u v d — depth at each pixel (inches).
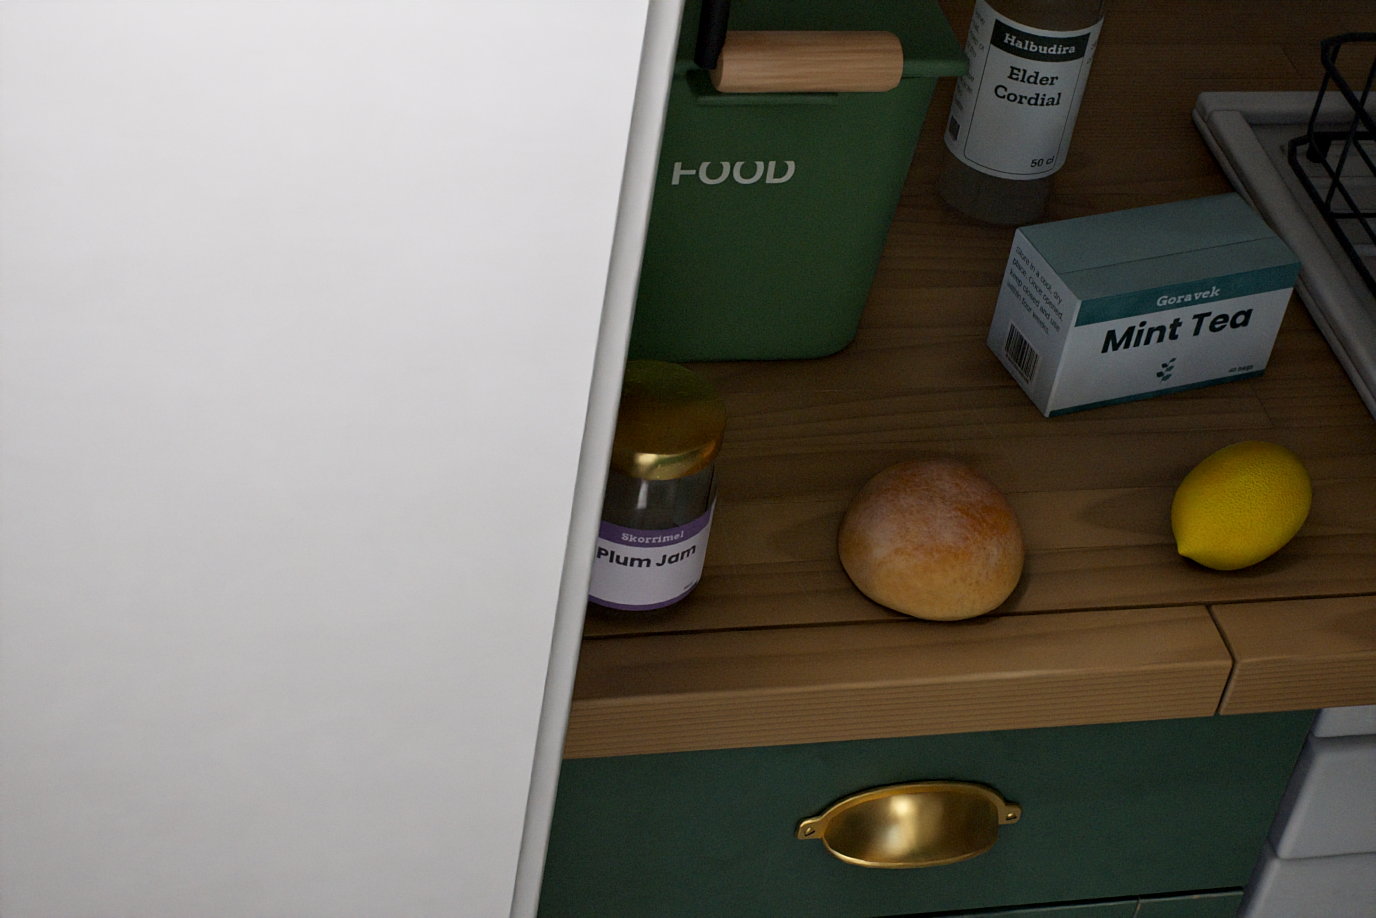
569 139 36.22
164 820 42.78
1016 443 58.40
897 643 53.35
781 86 46.04
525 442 39.42
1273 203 64.99
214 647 40.66
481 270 37.28
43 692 40.50
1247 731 57.06
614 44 35.42
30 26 33.43
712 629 52.97
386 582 40.58
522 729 43.22
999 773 56.19
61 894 43.34
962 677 52.97
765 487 56.22
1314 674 55.09
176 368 37.22
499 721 42.99
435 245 36.85
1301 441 59.82
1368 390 60.89
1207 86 70.14
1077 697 53.97
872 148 55.69
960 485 53.75
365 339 37.61
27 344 36.44
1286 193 65.36
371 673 41.71
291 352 37.47
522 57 35.25
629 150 36.84
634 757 53.48
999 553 53.42
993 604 53.66
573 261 37.53
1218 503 55.09
